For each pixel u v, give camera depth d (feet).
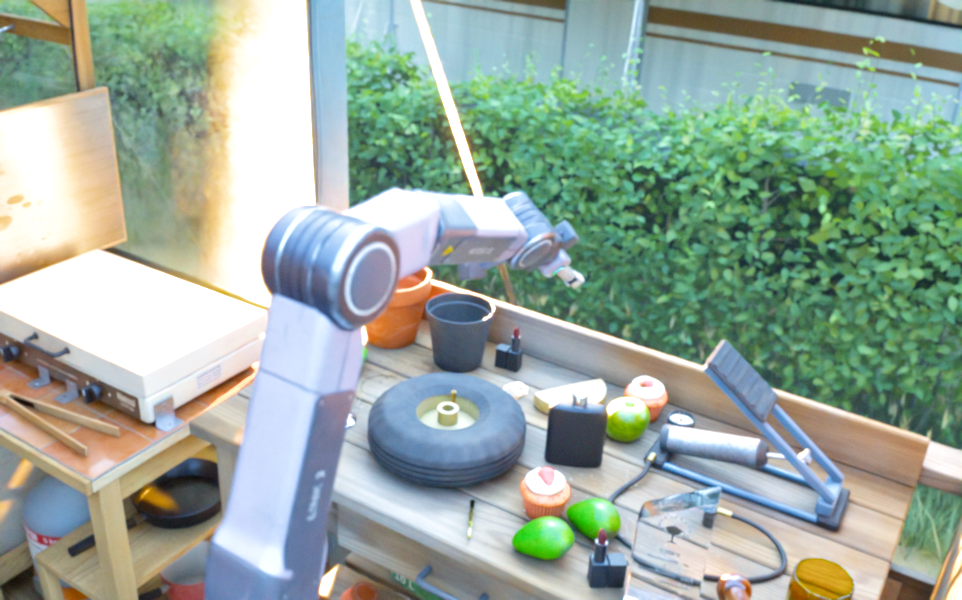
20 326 6.203
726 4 20.412
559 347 5.803
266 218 17.860
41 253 6.976
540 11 22.808
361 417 5.232
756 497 4.714
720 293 13.955
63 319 6.202
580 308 14.146
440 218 2.484
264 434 2.283
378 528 4.647
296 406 2.229
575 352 5.751
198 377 6.052
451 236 2.526
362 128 15.351
